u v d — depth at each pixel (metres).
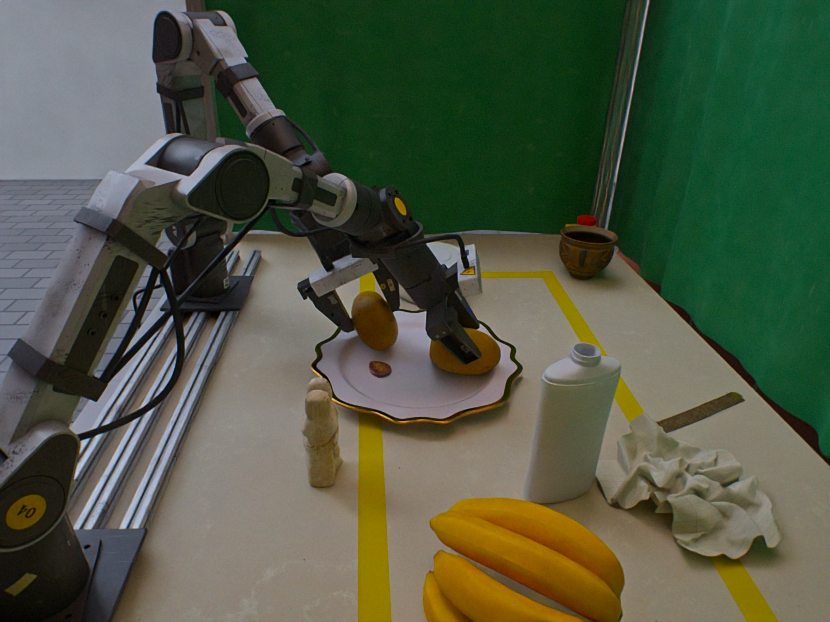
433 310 0.719
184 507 0.588
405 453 0.671
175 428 0.672
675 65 1.037
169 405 0.738
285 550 0.545
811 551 0.557
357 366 0.817
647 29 1.138
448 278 0.723
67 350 0.401
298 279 1.092
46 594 0.434
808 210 0.722
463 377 0.800
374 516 0.586
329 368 0.789
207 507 0.589
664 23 1.068
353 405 0.713
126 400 0.718
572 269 1.111
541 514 0.479
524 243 1.298
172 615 0.481
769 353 0.792
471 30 1.152
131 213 0.410
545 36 1.160
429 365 0.825
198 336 0.881
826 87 0.691
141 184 0.413
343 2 1.106
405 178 1.284
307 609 0.491
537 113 1.233
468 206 1.331
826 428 0.690
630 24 1.120
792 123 0.748
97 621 0.446
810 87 0.716
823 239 0.690
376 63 1.173
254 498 0.602
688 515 0.564
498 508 0.500
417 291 0.718
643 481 0.613
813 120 0.715
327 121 1.221
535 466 0.586
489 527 0.471
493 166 1.297
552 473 0.585
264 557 0.537
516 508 0.491
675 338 0.931
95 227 0.406
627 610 0.498
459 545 0.478
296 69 1.161
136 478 0.621
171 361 0.794
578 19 1.144
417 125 1.221
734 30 0.851
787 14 0.743
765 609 0.500
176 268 0.932
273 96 1.177
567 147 1.263
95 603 0.460
